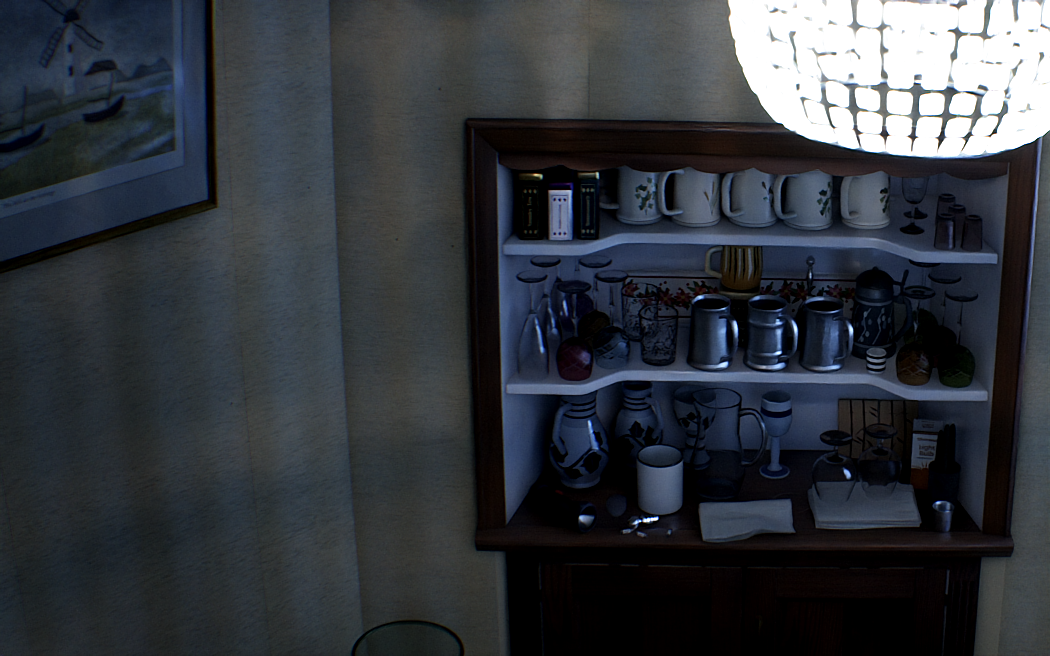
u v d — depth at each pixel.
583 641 3.602
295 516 3.359
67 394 2.884
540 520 3.539
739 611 3.595
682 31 3.218
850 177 3.447
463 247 3.314
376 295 3.329
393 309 3.342
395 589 3.538
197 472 3.148
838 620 3.636
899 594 3.615
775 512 3.596
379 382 3.388
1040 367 3.500
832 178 3.494
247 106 3.052
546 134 3.240
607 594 3.558
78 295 2.860
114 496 3.009
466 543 3.517
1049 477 3.581
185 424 3.103
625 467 3.766
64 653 2.985
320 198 3.232
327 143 3.214
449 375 3.396
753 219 3.479
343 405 3.393
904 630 3.658
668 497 3.579
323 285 3.287
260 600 3.333
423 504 3.481
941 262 3.428
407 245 3.302
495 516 3.487
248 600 3.309
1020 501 3.593
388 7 3.150
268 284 3.184
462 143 3.248
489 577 3.547
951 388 3.528
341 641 3.524
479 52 3.195
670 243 3.439
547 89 3.230
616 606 3.582
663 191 3.416
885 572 3.595
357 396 3.393
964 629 3.655
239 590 3.286
